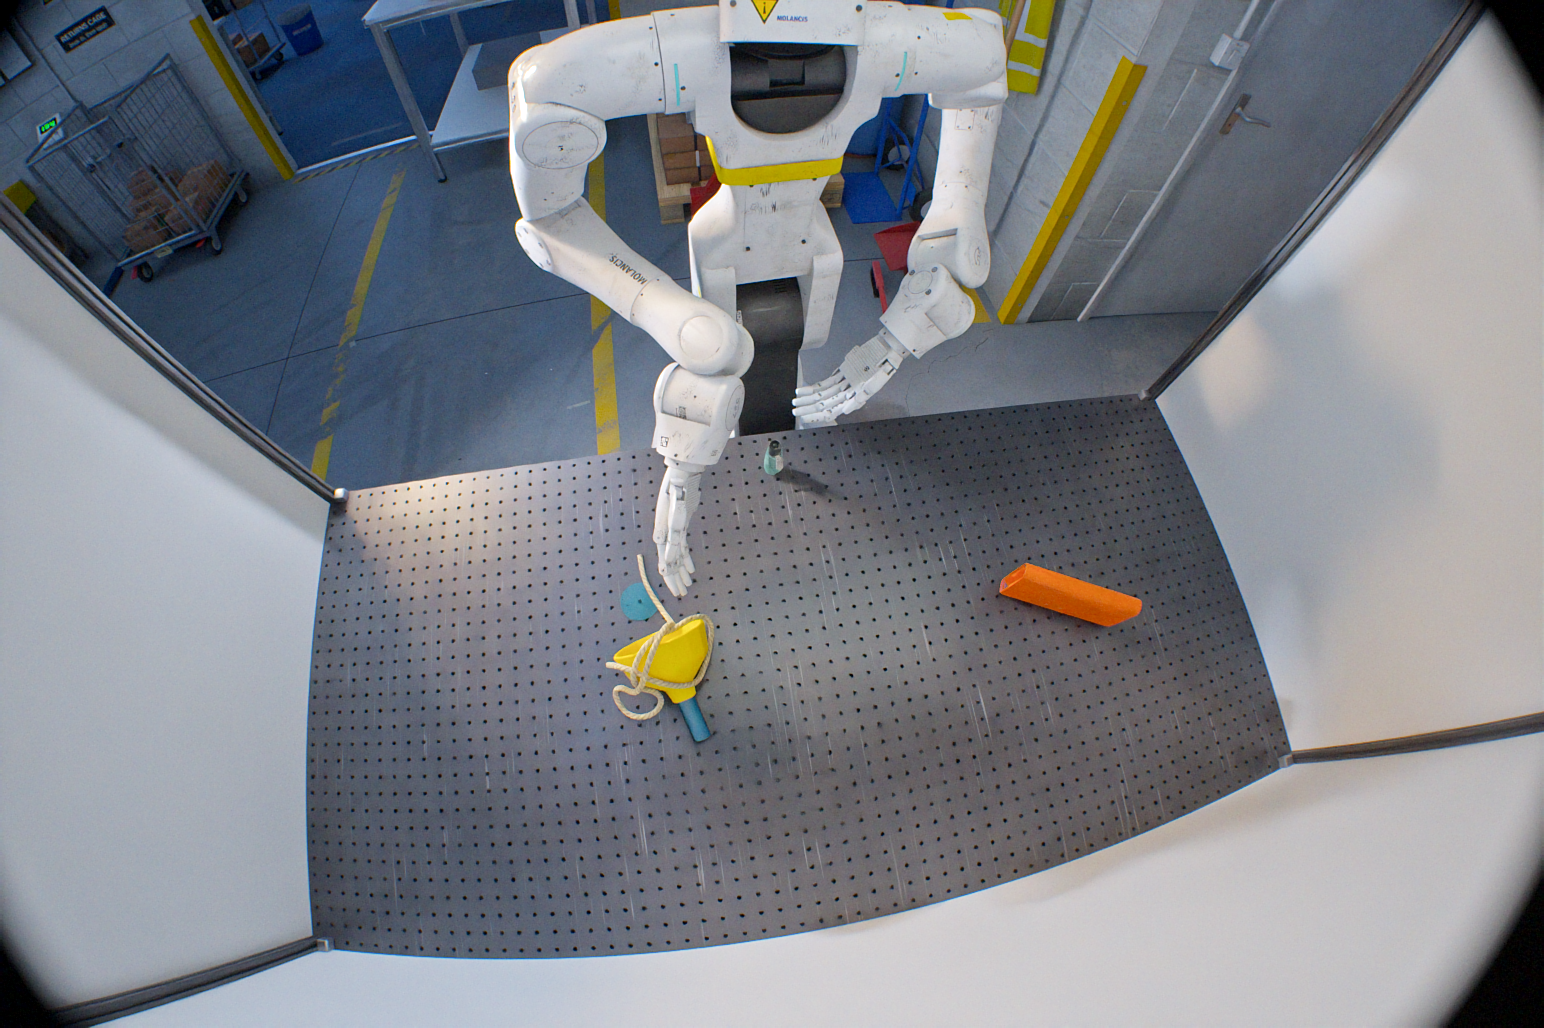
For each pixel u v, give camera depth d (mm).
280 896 554
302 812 655
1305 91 1156
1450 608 451
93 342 418
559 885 650
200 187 2229
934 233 746
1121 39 1137
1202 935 340
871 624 818
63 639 354
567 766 722
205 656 551
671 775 722
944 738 745
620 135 2671
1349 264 548
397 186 2533
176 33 1682
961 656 797
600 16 3490
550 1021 421
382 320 2105
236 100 2122
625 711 751
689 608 825
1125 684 772
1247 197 1575
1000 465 937
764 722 756
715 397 673
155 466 510
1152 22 1019
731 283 740
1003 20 1438
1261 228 1726
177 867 414
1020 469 935
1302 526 696
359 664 769
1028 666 789
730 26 399
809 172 593
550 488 906
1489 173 323
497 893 640
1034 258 1806
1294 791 572
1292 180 1496
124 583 445
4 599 295
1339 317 583
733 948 607
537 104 457
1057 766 723
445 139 2323
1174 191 1547
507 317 2097
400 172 2593
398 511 883
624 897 648
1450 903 197
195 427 582
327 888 617
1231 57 1049
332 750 708
